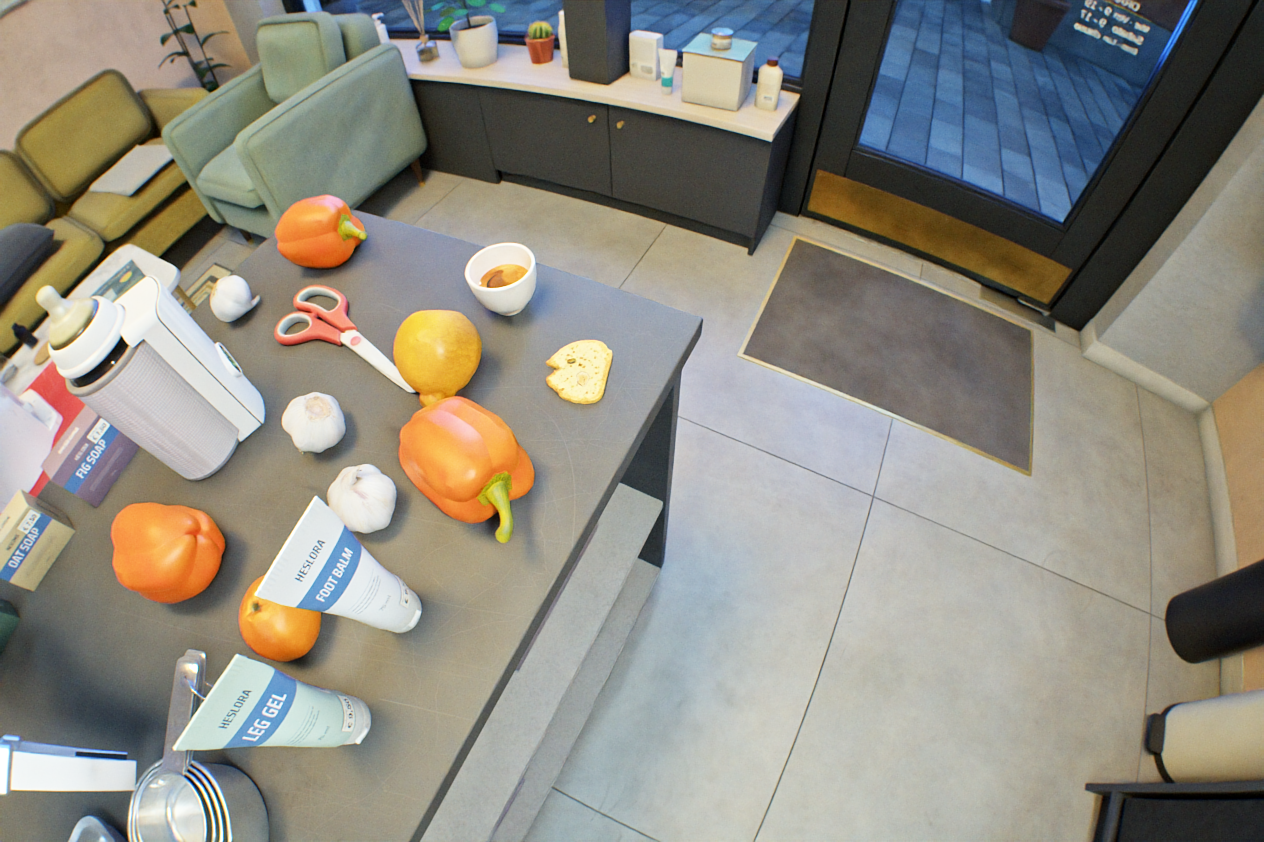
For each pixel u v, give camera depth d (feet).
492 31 4.835
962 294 5.323
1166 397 4.588
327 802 0.839
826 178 5.375
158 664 0.947
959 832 2.719
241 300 1.466
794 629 3.521
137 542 0.875
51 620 0.963
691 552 3.827
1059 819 2.671
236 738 0.620
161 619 1.006
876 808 2.857
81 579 1.036
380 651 1.014
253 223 5.002
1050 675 3.232
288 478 1.226
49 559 1.035
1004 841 2.647
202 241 6.042
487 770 1.849
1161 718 2.826
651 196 5.462
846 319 5.041
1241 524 3.418
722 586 3.692
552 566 1.125
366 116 4.860
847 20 3.924
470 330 1.264
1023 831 2.665
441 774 0.890
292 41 4.168
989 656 3.348
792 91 4.702
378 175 5.402
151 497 1.181
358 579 0.839
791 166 5.413
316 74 4.465
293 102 4.050
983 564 3.727
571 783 2.987
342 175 4.937
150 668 0.939
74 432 1.074
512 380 1.387
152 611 1.014
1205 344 3.912
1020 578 3.651
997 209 4.643
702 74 4.191
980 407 4.502
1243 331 3.548
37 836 0.664
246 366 1.427
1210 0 2.183
